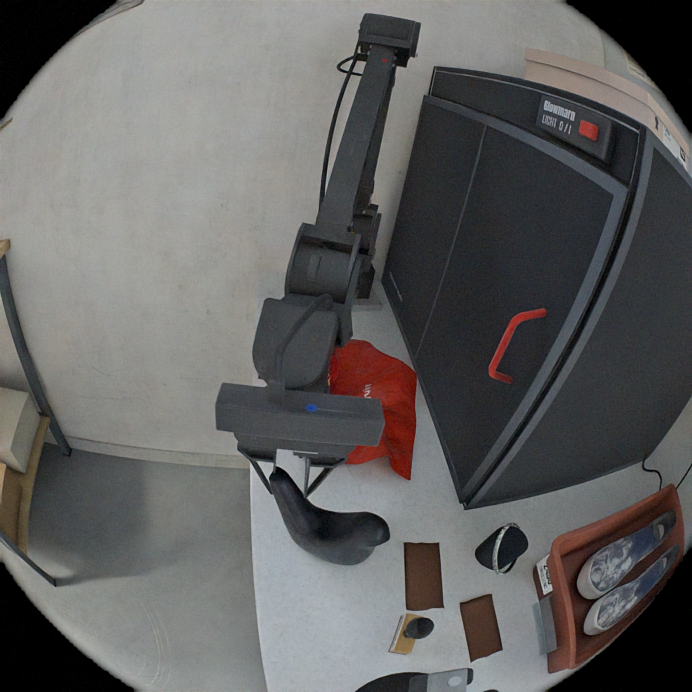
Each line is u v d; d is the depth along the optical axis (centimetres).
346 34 59.0
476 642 33.1
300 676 28.5
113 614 77.5
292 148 74.6
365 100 41.3
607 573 34.7
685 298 30.9
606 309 29.8
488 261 46.6
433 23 57.4
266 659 29.8
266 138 72.4
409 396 64.4
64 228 74.4
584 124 25.0
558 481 51.1
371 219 71.1
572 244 31.1
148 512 114.6
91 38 42.0
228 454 133.7
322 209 40.5
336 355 64.5
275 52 60.1
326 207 40.5
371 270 79.8
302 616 35.4
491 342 45.7
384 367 67.3
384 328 79.6
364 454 52.3
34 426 97.9
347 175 40.8
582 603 35.3
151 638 76.0
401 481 52.6
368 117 41.1
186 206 78.8
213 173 75.3
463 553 44.3
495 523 48.3
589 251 28.7
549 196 33.8
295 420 28.8
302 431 29.4
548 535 46.6
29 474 85.5
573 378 35.1
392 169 80.1
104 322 93.5
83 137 61.6
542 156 33.9
